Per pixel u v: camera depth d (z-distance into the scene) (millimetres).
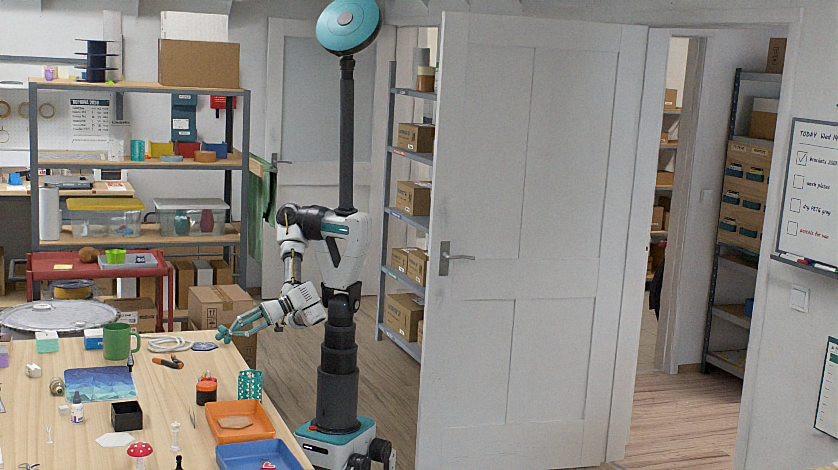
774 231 3418
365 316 6765
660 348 5963
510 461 4349
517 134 4058
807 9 3257
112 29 4708
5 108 6286
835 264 3151
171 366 2840
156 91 4514
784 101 3345
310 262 7117
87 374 2740
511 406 4294
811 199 3243
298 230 3586
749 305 5642
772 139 5487
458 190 4033
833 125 3144
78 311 3890
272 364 5651
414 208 5751
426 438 4205
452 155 3979
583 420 4416
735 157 5616
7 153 6312
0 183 5954
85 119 6476
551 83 4042
